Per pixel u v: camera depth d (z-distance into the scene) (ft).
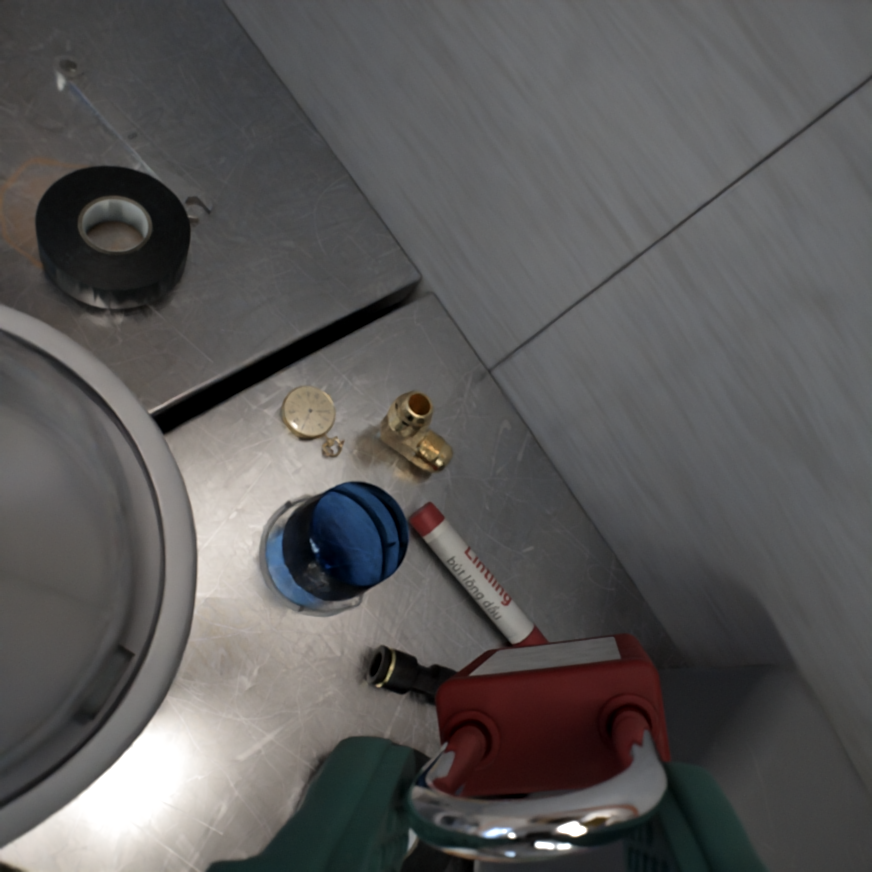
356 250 1.295
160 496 0.252
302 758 0.940
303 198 1.274
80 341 0.977
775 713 0.878
